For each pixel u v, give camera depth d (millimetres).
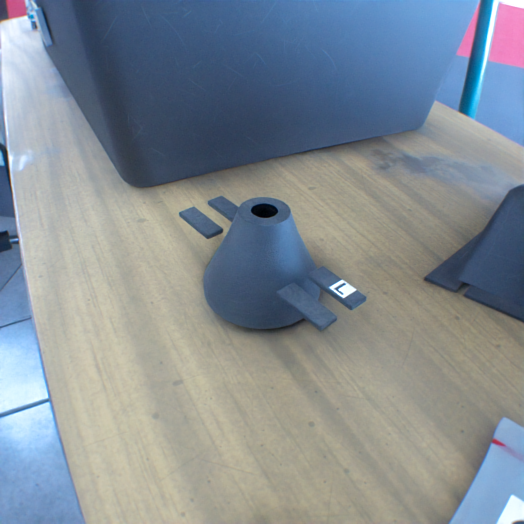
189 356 294
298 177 474
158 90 380
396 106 533
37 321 312
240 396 273
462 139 572
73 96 631
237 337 308
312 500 224
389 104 525
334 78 461
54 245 379
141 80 366
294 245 303
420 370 289
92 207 424
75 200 433
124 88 364
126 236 390
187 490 227
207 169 466
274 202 309
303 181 468
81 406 262
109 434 249
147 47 348
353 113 508
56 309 322
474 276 344
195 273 356
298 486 230
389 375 286
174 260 367
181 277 352
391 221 418
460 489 227
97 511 214
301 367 290
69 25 369
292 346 303
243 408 266
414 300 339
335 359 296
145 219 410
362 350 302
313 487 230
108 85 360
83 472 230
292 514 218
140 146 410
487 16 1089
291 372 287
